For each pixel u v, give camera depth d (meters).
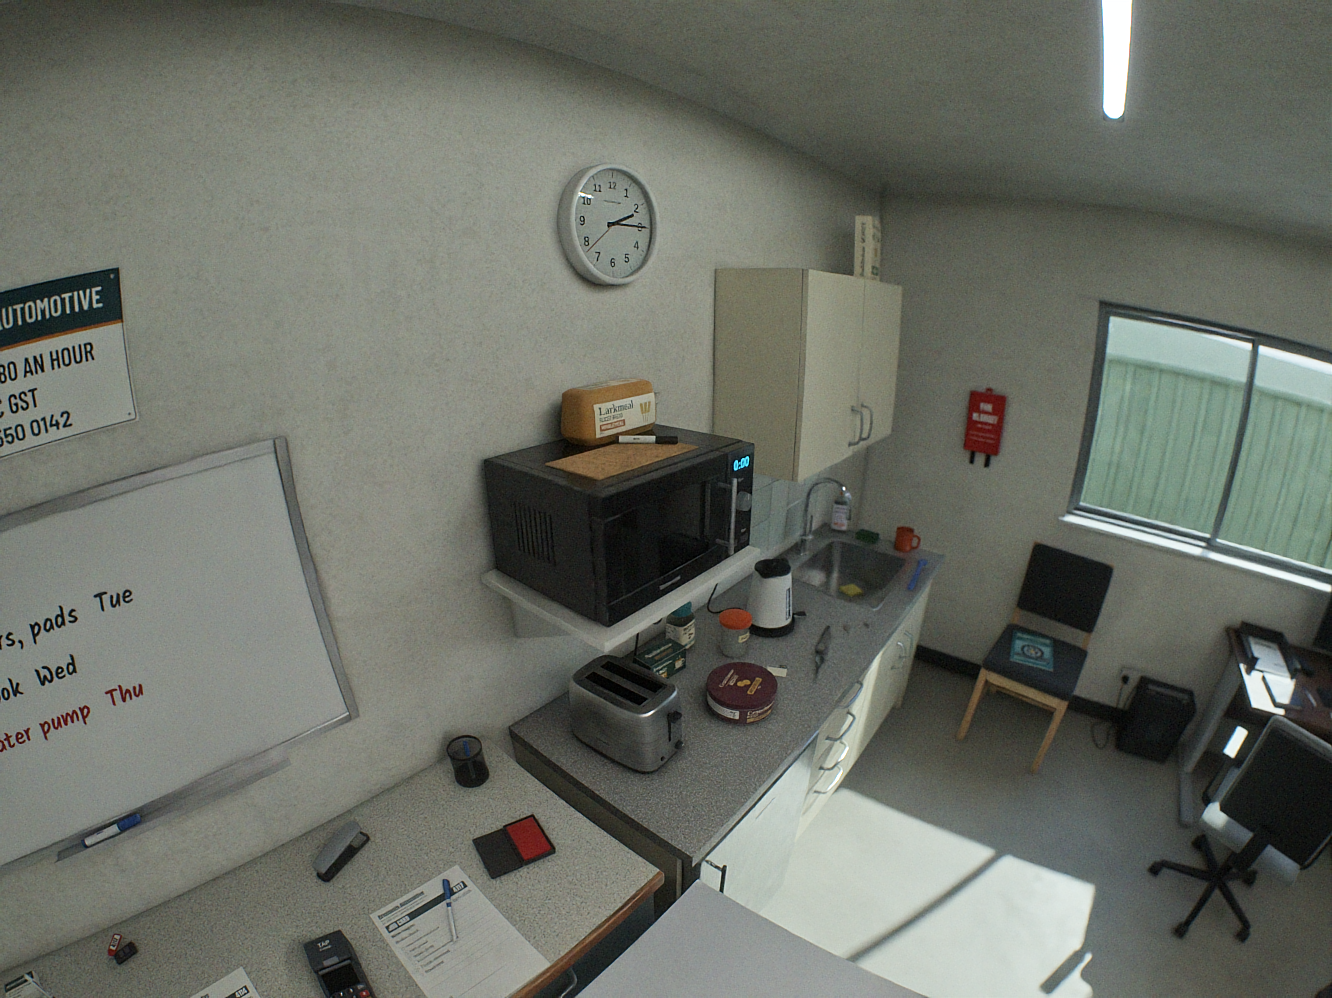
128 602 0.640
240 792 0.832
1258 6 0.359
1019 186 2.018
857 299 1.717
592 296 1.288
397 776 1.134
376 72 0.747
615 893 0.910
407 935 0.772
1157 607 2.090
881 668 2.021
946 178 2.167
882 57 1.057
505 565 1.184
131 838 0.603
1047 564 2.347
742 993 0.732
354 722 1.029
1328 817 0.754
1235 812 1.076
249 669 0.827
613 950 0.943
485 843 1.000
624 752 1.234
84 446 0.560
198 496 0.717
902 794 2.122
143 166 0.518
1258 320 1.498
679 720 1.278
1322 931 0.811
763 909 1.656
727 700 1.391
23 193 0.382
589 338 1.314
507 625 1.316
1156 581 2.076
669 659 1.575
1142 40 0.637
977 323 2.385
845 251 2.280
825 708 1.451
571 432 1.215
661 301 1.474
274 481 0.819
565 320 1.245
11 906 0.403
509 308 1.123
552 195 1.123
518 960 0.758
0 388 0.431
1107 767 2.047
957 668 2.891
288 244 0.745
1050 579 2.340
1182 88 0.747
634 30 1.004
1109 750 2.146
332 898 0.814
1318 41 0.333
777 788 1.298
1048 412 2.275
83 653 0.579
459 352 1.060
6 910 0.391
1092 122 1.134
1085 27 0.677
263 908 0.749
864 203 2.350
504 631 1.313
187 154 0.565
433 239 0.948
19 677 0.485
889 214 2.492
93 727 0.591
